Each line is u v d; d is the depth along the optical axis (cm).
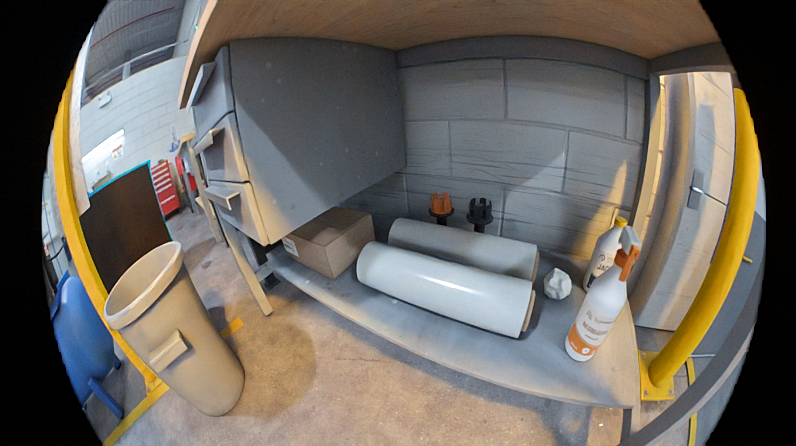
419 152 85.9
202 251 142.6
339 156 55.1
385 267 56.1
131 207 70.4
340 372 63.4
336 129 52.4
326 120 49.1
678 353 22.0
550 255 67.6
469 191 81.6
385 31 44.7
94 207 34.2
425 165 86.9
